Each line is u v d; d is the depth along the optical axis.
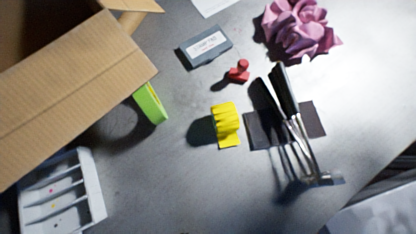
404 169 0.462
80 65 0.218
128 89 0.230
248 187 0.319
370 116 0.346
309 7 0.377
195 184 0.325
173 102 0.371
